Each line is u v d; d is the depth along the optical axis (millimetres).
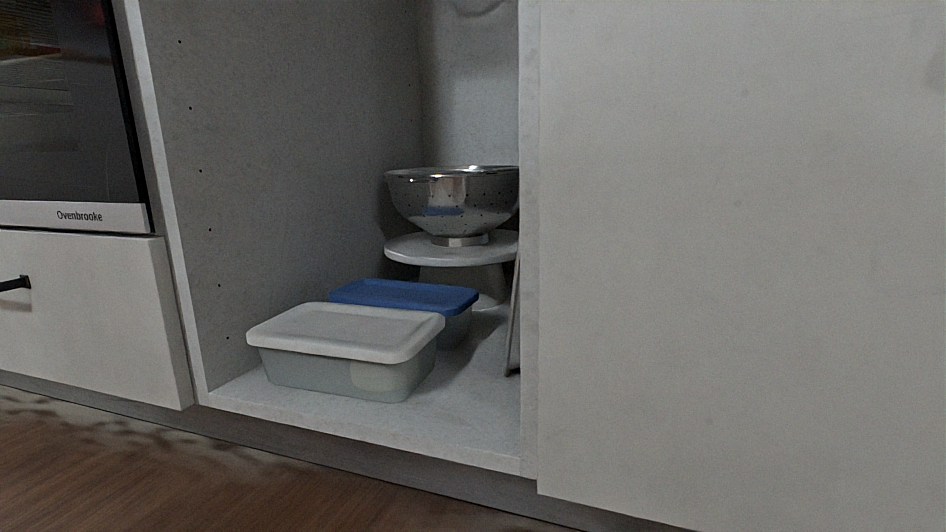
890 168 269
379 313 609
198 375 554
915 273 277
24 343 631
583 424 373
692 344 330
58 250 557
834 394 306
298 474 564
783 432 322
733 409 330
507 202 752
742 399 327
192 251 526
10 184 560
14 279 583
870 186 274
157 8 474
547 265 353
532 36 339
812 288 297
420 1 935
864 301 289
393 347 501
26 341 628
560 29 312
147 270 511
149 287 516
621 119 312
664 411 348
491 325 733
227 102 556
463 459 448
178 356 540
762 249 301
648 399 350
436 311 620
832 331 298
